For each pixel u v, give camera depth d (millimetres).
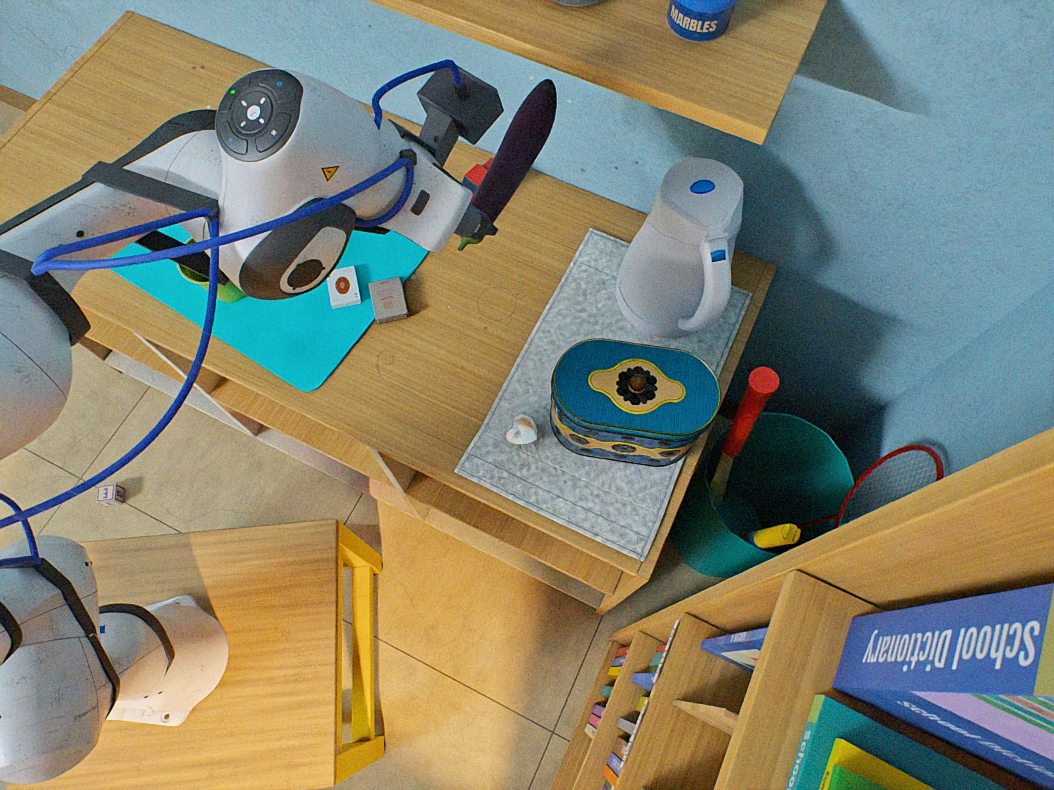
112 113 1225
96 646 762
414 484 1249
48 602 716
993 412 897
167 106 1231
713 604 658
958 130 782
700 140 965
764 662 423
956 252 931
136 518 1555
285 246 533
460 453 990
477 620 1475
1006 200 831
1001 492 257
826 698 401
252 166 486
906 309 1068
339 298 1066
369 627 1339
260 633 1079
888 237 962
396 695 1419
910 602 405
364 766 1193
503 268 1107
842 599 436
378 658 1446
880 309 1095
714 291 869
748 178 985
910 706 361
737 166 975
